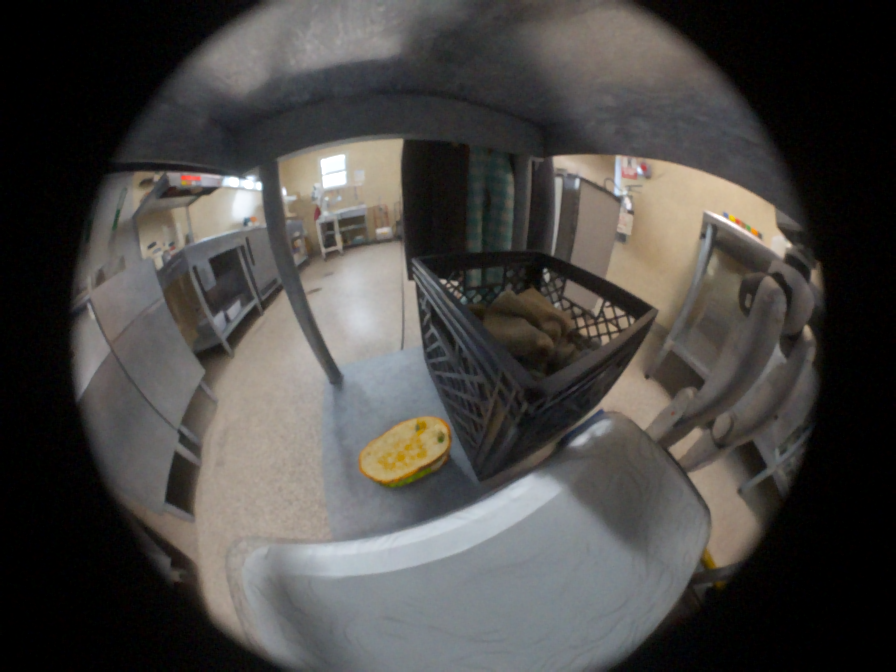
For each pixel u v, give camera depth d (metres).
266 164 0.138
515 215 0.394
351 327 1.114
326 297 1.534
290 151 0.150
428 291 0.289
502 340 0.271
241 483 0.266
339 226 3.634
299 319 0.320
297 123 0.121
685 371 0.602
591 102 0.100
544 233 0.522
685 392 0.193
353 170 3.006
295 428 0.536
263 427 0.499
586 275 0.317
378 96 0.146
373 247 3.501
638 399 0.570
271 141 0.118
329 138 0.169
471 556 0.054
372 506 0.213
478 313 0.370
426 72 0.106
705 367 0.314
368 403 0.394
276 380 0.723
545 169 0.407
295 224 2.125
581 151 0.219
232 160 0.087
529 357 0.280
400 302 1.367
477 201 0.457
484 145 0.277
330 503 0.201
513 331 0.277
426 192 0.408
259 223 1.856
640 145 0.104
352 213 3.190
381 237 3.654
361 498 0.222
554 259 0.387
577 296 0.981
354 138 0.189
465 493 0.241
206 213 0.656
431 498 0.234
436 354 0.336
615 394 0.625
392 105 0.167
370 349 0.941
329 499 0.207
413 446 0.258
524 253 0.419
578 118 0.166
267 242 1.387
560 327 0.310
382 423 0.355
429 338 0.366
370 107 0.157
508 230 0.514
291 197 2.262
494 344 0.134
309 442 0.503
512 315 0.311
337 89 0.100
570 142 0.227
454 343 0.350
